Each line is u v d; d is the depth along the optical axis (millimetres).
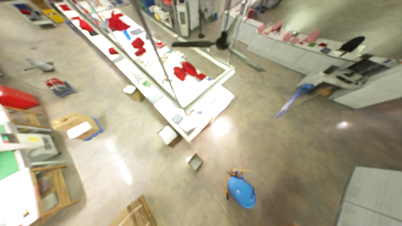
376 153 3726
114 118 4466
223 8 7797
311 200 3175
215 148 3805
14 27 7060
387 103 4466
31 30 7042
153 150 3830
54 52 6312
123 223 2566
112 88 5210
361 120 4193
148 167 3586
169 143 3273
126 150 3862
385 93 3745
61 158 3846
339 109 4402
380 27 6329
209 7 7594
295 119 4248
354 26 6561
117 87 5235
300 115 4321
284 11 7899
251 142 3874
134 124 4318
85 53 6360
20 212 2730
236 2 8490
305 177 3398
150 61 4721
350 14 7051
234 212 3039
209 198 3174
